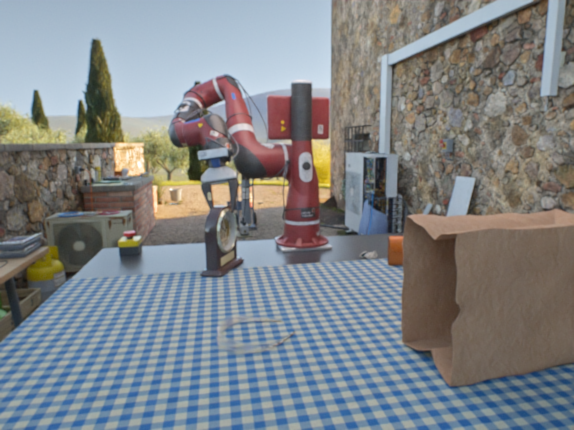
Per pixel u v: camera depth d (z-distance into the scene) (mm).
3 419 586
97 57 16709
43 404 620
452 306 823
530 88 3040
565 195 2762
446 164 4185
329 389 652
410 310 797
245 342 808
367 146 6973
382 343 800
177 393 645
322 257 1405
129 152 7614
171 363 733
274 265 1317
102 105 16856
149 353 768
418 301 797
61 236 3585
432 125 4421
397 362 731
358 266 1297
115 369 714
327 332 848
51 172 3929
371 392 644
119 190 4789
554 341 696
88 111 16858
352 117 6908
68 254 3544
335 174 8004
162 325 886
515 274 652
